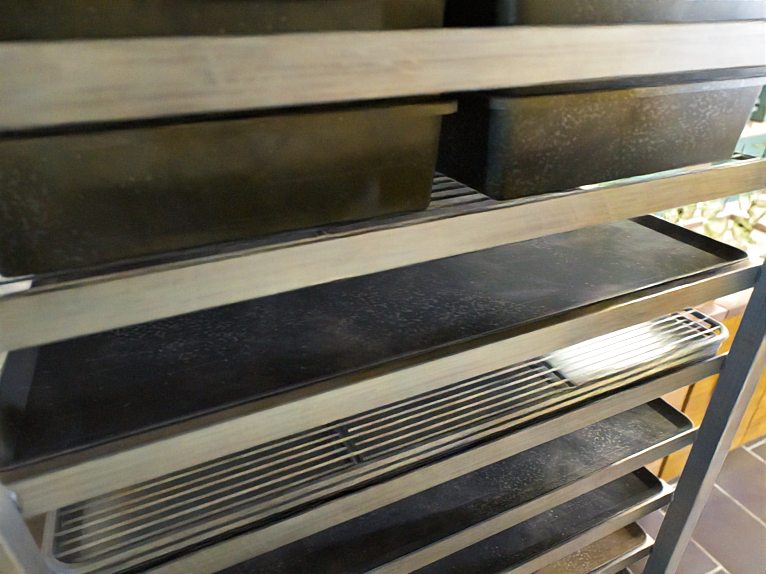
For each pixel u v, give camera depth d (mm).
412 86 217
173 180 261
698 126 391
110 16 219
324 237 300
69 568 295
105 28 221
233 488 375
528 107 303
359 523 471
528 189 349
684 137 391
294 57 193
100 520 323
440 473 389
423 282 438
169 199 265
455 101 298
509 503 485
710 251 483
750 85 379
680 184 357
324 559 440
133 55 172
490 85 233
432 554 436
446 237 292
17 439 283
